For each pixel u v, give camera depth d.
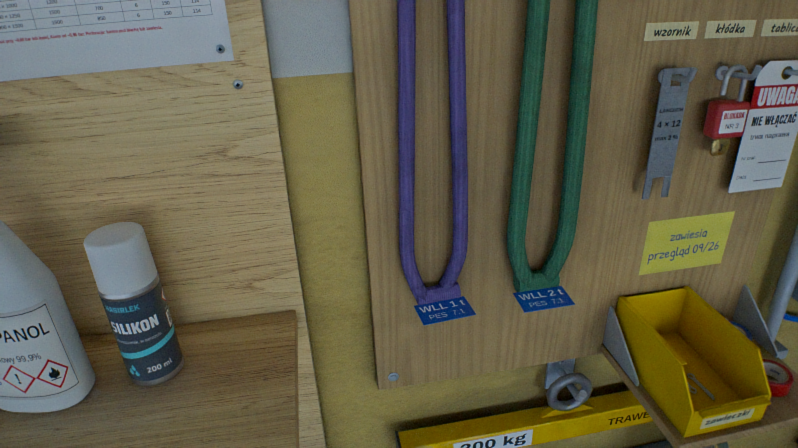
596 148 0.562
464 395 0.717
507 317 0.645
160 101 0.463
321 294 0.603
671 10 0.507
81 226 0.500
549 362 0.694
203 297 0.559
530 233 0.595
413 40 0.461
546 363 0.718
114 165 0.481
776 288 0.703
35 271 0.418
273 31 0.469
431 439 0.685
